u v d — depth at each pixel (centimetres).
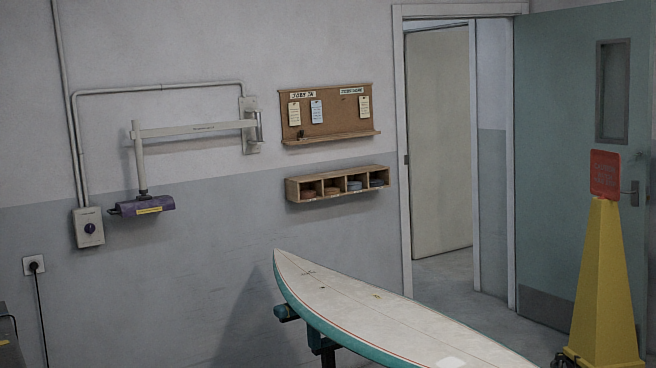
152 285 327.6
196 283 339.4
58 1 290.1
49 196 298.0
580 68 390.4
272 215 357.1
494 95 473.9
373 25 375.2
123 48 306.4
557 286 429.6
